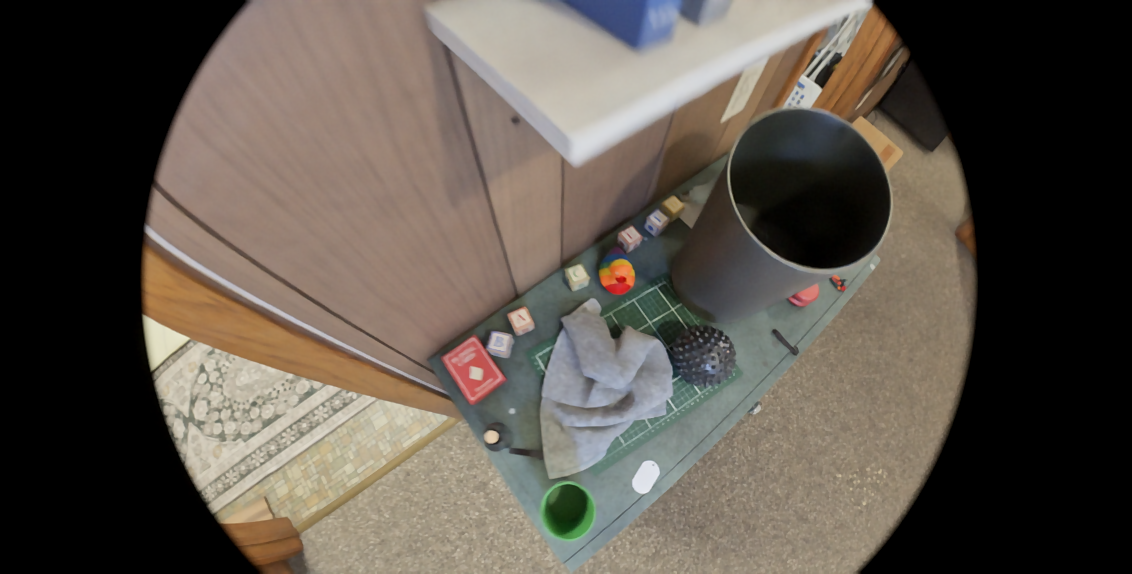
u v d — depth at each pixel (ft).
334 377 1.444
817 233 1.701
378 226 1.049
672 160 2.087
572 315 2.001
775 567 3.707
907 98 6.152
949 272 5.290
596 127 0.530
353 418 4.446
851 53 4.077
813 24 0.717
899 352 4.746
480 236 1.430
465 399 1.907
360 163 0.854
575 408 1.820
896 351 4.754
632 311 2.096
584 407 1.817
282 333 1.038
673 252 2.266
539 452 1.777
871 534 3.751
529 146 1.212
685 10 0.643
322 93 0.672
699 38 0.628
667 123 1.704
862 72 4.105
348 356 1.398
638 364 1.773
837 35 5.881
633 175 1.905
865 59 3.944
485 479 4.175
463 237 1.363
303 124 0.692
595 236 2.220
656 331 2.046
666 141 1.846
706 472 4.189
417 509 4.023
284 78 0.601
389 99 0.779
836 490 4.033
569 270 2.091
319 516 3.934
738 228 1.226
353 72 0.682
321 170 0.797
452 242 1.343
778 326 2.063
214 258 0.757
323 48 0.609
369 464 4.222
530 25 0.641
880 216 1.283
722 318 1.938
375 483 4.130
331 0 0.554
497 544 3.882
